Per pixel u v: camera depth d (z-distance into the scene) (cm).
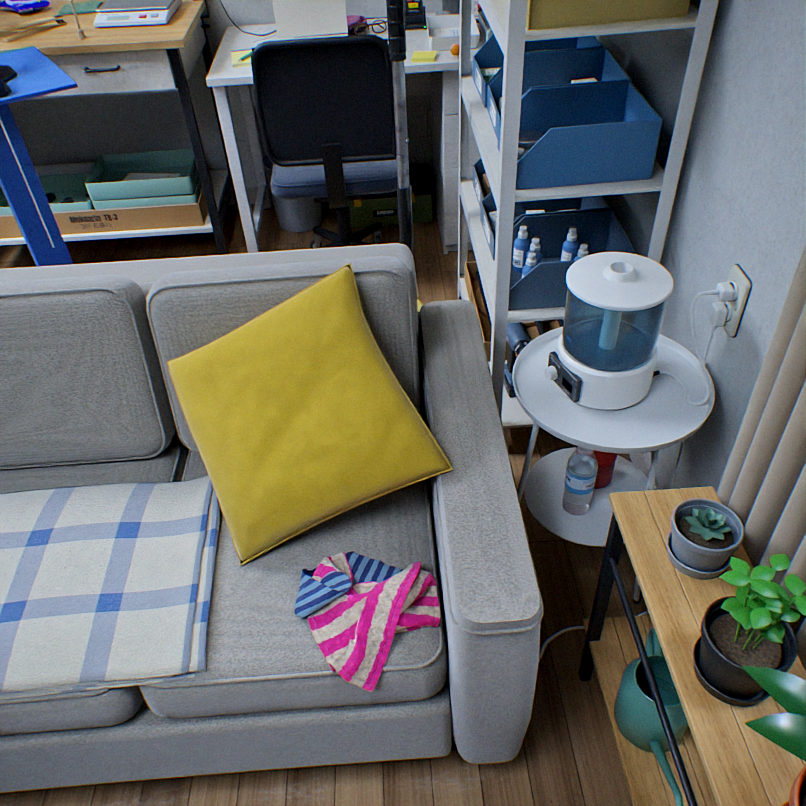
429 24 267.8
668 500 124.4
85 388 142.9
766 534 118.2
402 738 131.8
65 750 128.1
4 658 120.2
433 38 248.0
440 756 137.4
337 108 226.1
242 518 128.7
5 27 237.2
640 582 113.2
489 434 134.4
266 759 134.7
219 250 287.8
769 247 126.9
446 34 262.7
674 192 159.7
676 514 113.6
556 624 169.3
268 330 130.5
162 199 277.9
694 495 124.9
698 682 100.8
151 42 234.2
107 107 305.1
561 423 141.9
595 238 196.5
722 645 96.1
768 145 125.3
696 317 158.4
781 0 119.3
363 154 237.0
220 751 131.6
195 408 131.9
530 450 160.1
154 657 119.6
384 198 305.2
